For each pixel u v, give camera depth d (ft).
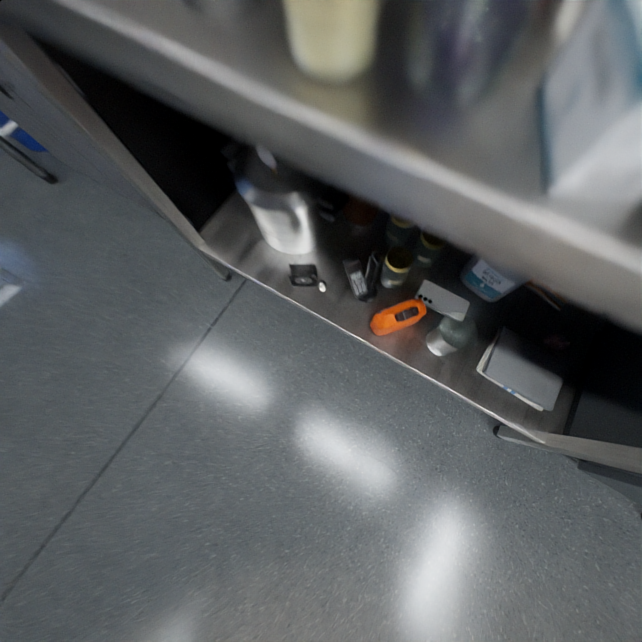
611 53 0.481
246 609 2.769
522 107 0.646
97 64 1.072
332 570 2.855
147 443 3.185
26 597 2.807
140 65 0.797
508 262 0.832
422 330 2.701
